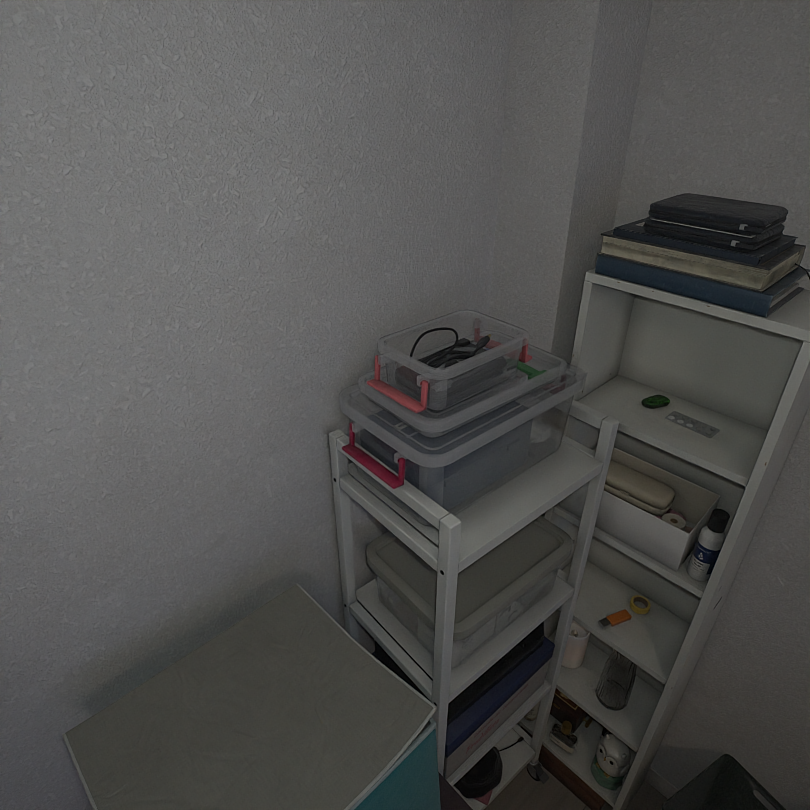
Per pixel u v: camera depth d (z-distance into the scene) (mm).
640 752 1280
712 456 936
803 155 842
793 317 784
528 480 985
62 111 563
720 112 904
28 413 649
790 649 1135
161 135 636
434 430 911
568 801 1552
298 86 727
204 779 682
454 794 973
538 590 1153
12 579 707
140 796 663
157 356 733
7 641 733
